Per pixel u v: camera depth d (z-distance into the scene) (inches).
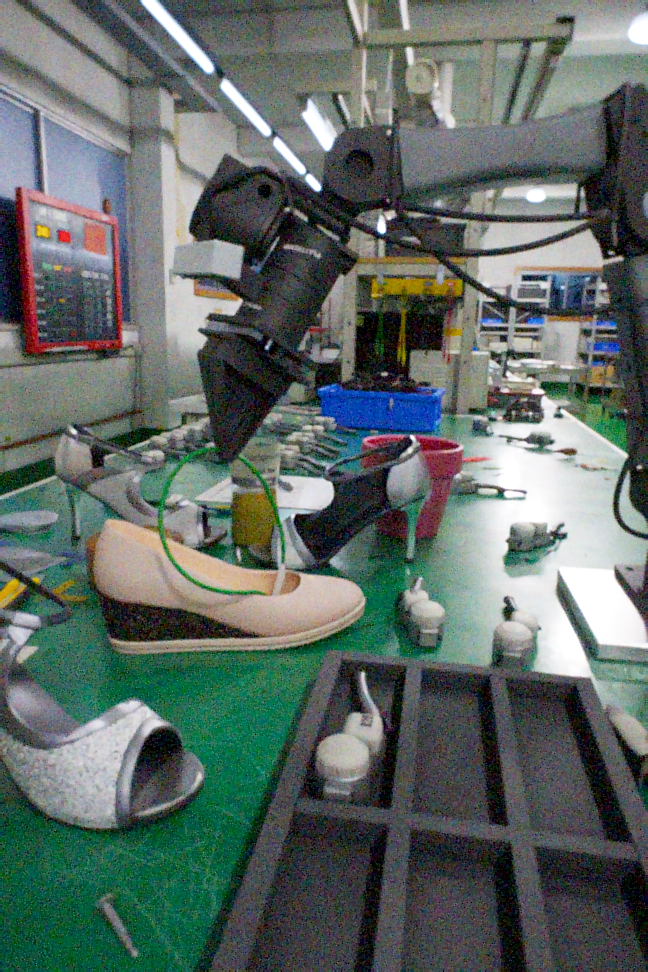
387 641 24.65
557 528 37.47
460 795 16.13
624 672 22.80
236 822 15.52
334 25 202.17
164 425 240.85
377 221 91.74
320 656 23.42
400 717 19.31
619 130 21.07
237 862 14.36
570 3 190.27
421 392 75.35
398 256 90.69
